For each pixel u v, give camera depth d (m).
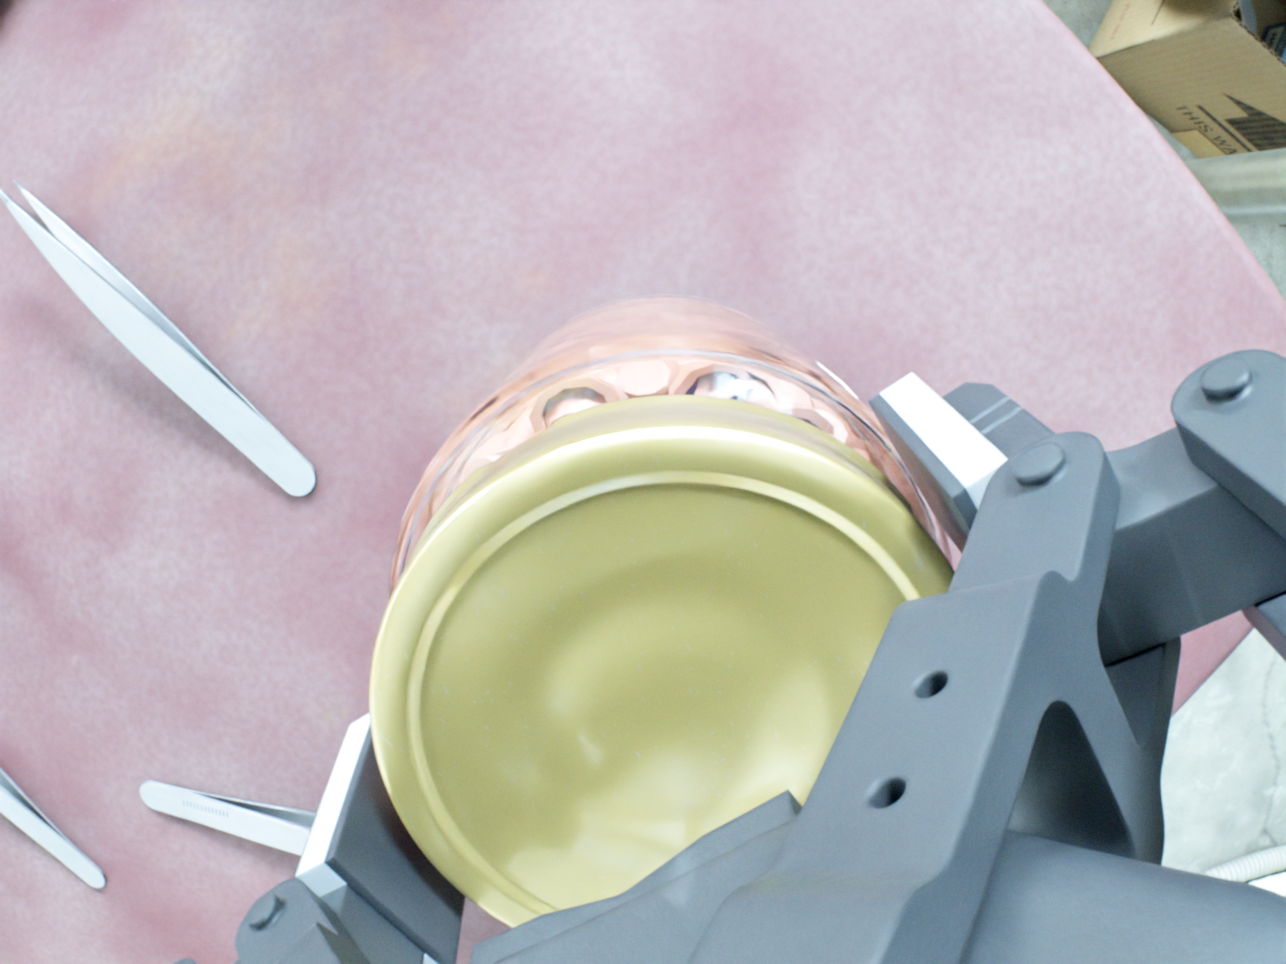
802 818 0.060
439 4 0.208
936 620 0.068
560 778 0.112
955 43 0.210
